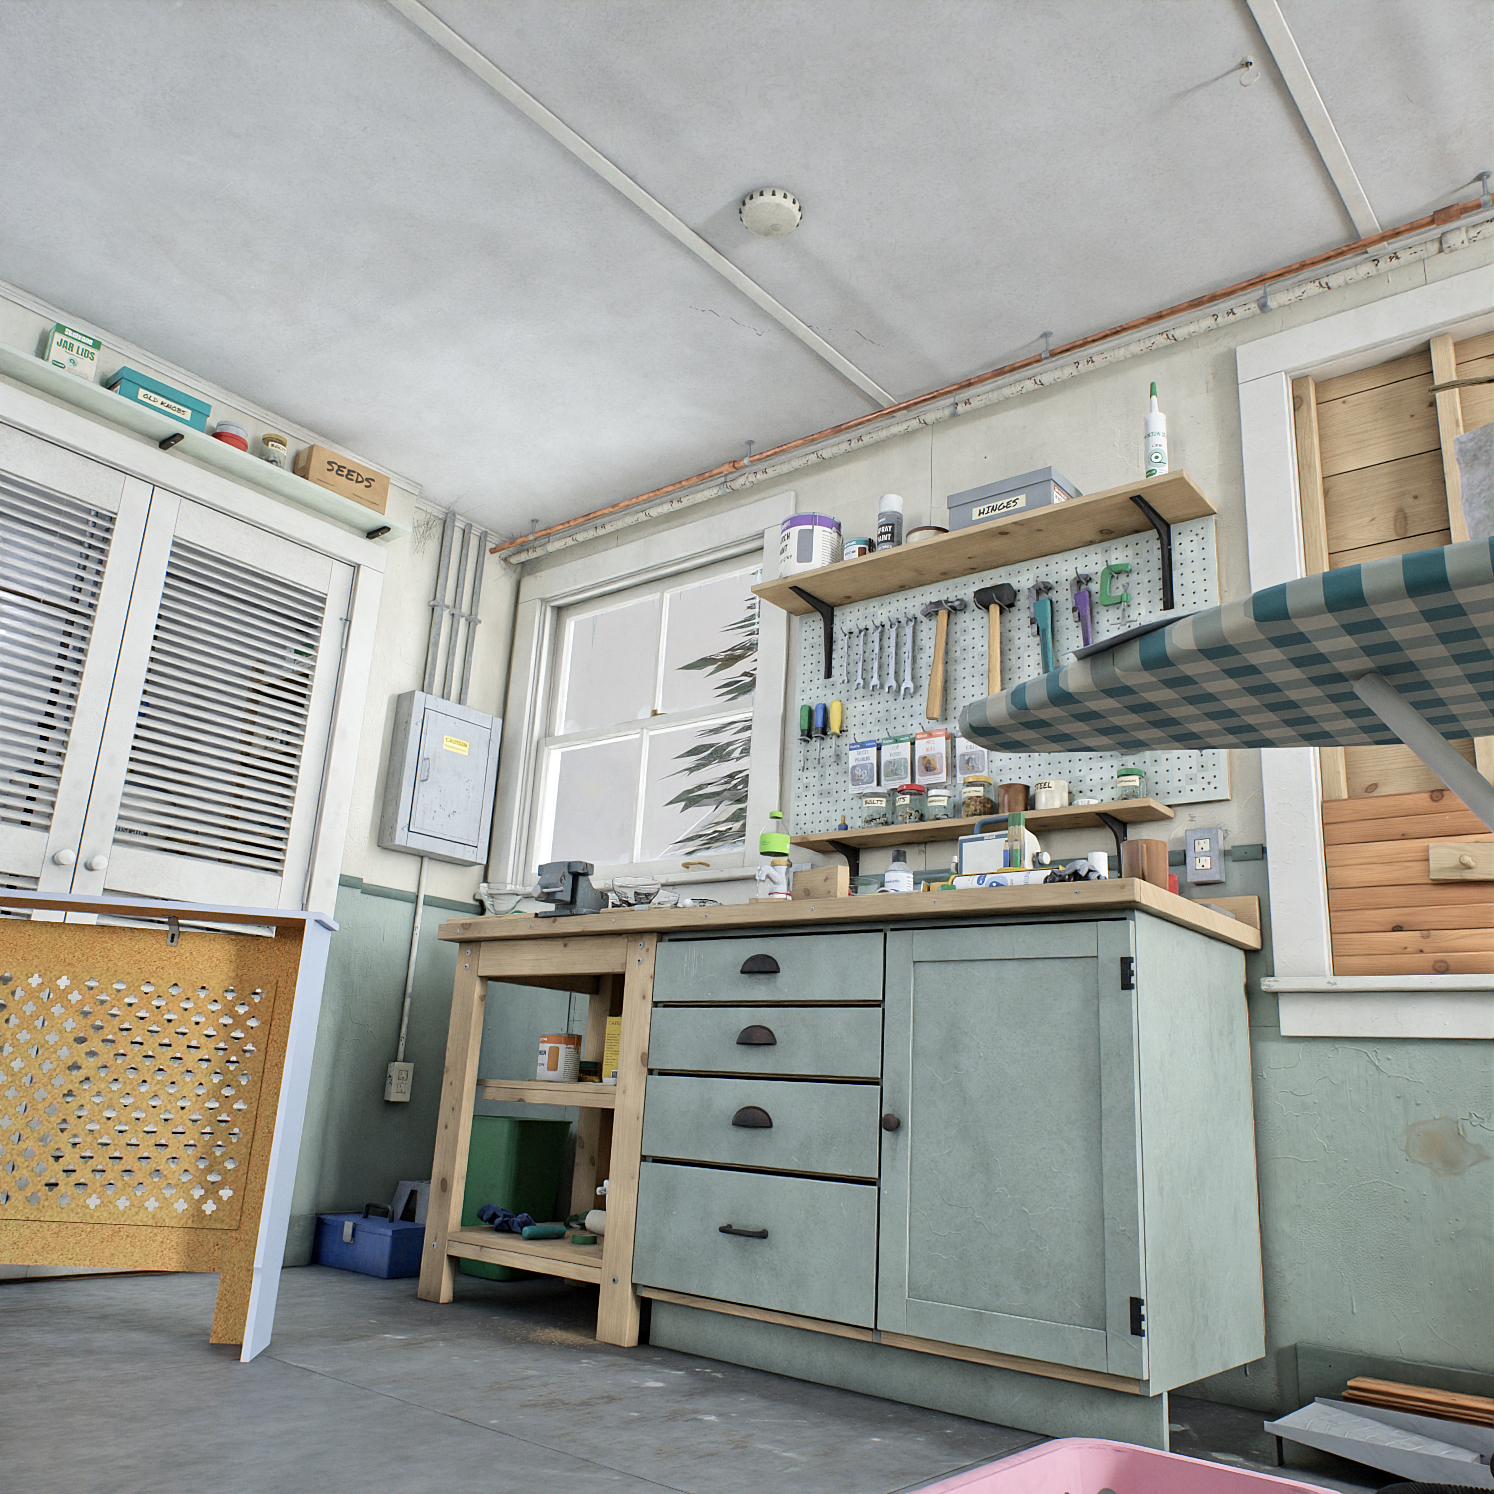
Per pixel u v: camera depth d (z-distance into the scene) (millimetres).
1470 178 2517
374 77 2427
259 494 3618
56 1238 2398
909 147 2523
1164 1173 2080
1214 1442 2084
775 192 2650
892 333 3130
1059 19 2209
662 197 2705
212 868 3382
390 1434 1843
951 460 3370
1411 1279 2238
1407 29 2188
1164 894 2165
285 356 3389
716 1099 2581
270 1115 2507
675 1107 2645
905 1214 2244
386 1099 3765
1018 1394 2106
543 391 3485
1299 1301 2342
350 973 3743
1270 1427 1958
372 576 3887
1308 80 2296
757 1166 2478
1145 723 1115
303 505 3751
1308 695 1020
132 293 3153
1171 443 2961
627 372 3369
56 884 3067
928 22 2231
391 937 3871
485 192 2722
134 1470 1610
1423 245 2605
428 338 3269
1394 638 893
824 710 3378
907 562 3160
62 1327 2446
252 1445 1748
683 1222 2556
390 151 2618
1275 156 2490
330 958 3620
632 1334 2590
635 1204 2649
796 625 3579
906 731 3213
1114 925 2131
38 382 3155
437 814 3950
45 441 3189
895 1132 2298
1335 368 2778
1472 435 885
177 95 2502
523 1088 3043
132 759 4393
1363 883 2453
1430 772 2482
